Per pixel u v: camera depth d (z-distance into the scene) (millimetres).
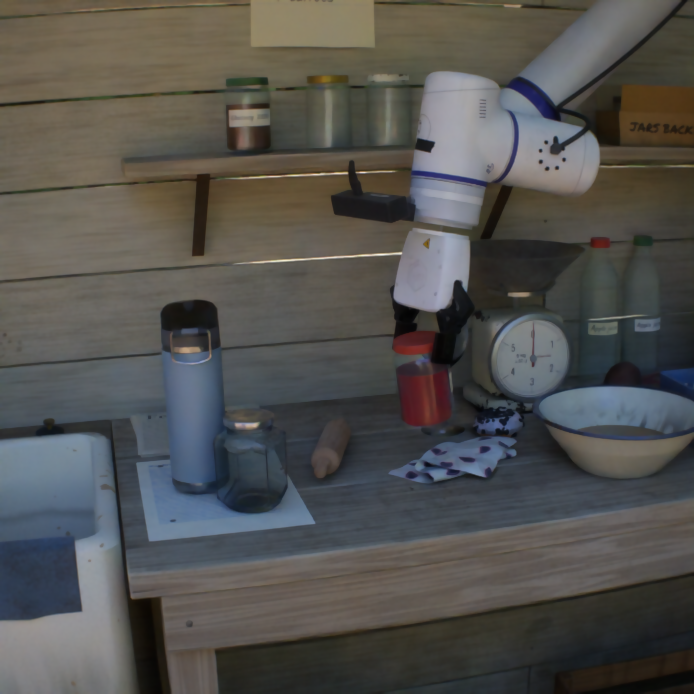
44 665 1199
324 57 1703
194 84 1661
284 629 1232
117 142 1653
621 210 1900
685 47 1860
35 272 1665
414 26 1728
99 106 1632
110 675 1224
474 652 2043
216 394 1378
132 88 1638
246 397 1805
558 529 1290
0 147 1606
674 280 1963
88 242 1676
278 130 1714
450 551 1258
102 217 1673
